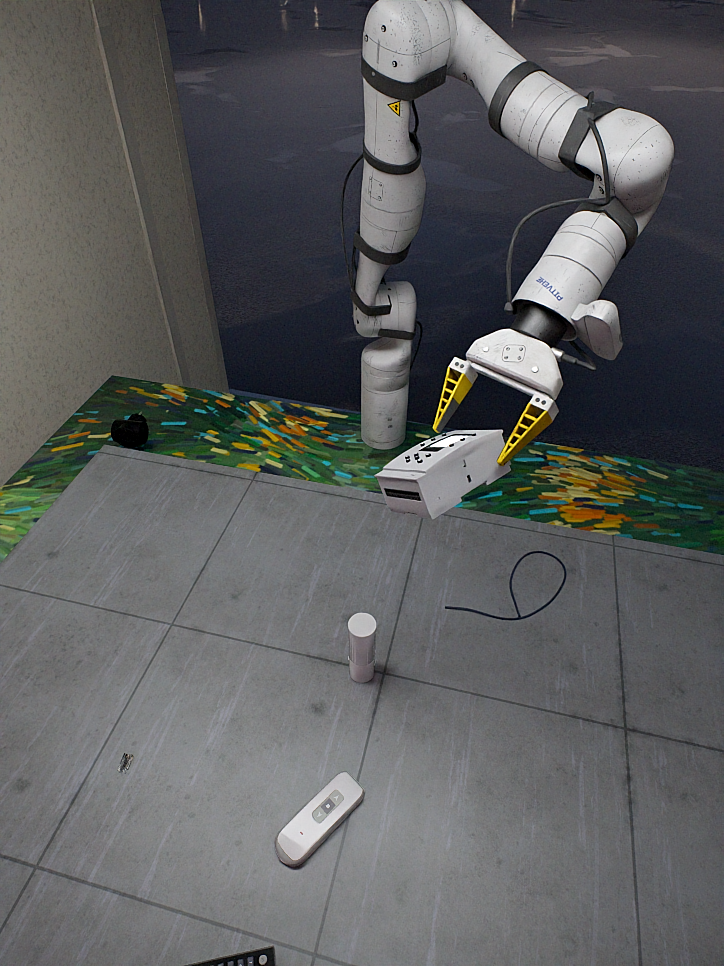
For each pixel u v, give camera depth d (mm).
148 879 688
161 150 1503
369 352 1126
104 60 1268
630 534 1075
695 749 800
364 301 1007
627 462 1215
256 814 738
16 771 772
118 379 1411
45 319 1256
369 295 993
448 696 850
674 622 942
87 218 1316
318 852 709
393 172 805
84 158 1274
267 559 1026
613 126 586
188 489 1147
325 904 672
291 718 825
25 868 695
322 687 859
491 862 703
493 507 1121
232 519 1092
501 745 801
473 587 987
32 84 1115
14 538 1056
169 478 1168
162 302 1638
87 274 1349
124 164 1396
